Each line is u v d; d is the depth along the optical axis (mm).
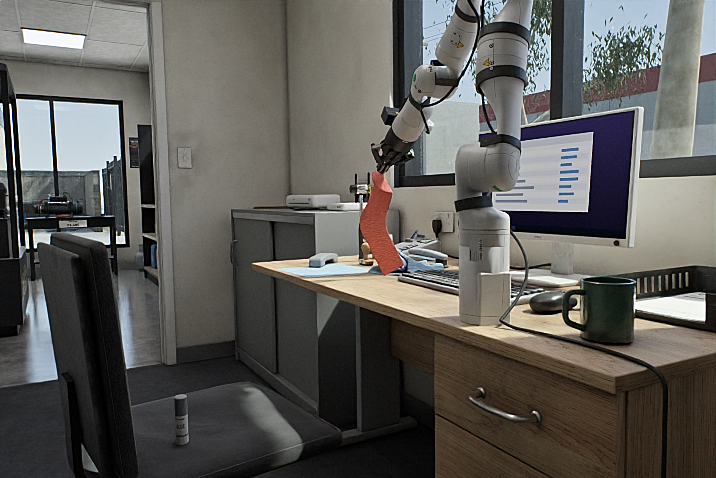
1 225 4013
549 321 1043
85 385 988
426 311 1148
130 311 4886
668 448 810
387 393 2265
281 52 3515
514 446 927
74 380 1082
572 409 818
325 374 2329
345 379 2376
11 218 3992
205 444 1155
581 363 785
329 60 3014
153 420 1278
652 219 1445
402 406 2530
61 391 1259
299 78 3379
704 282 1289
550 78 1767
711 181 1313
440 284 1404
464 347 1027
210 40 3305
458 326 1014
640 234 1476
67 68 7346
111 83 7601
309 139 3297
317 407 2337
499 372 949
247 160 3454
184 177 3282
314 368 2440
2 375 3160
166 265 3253
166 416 1298
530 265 1819
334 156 3021
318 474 1973
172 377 3066
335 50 2947
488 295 1012
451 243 2173
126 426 977
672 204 1397
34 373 3184
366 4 2645
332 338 2334
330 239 2301
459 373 1044
